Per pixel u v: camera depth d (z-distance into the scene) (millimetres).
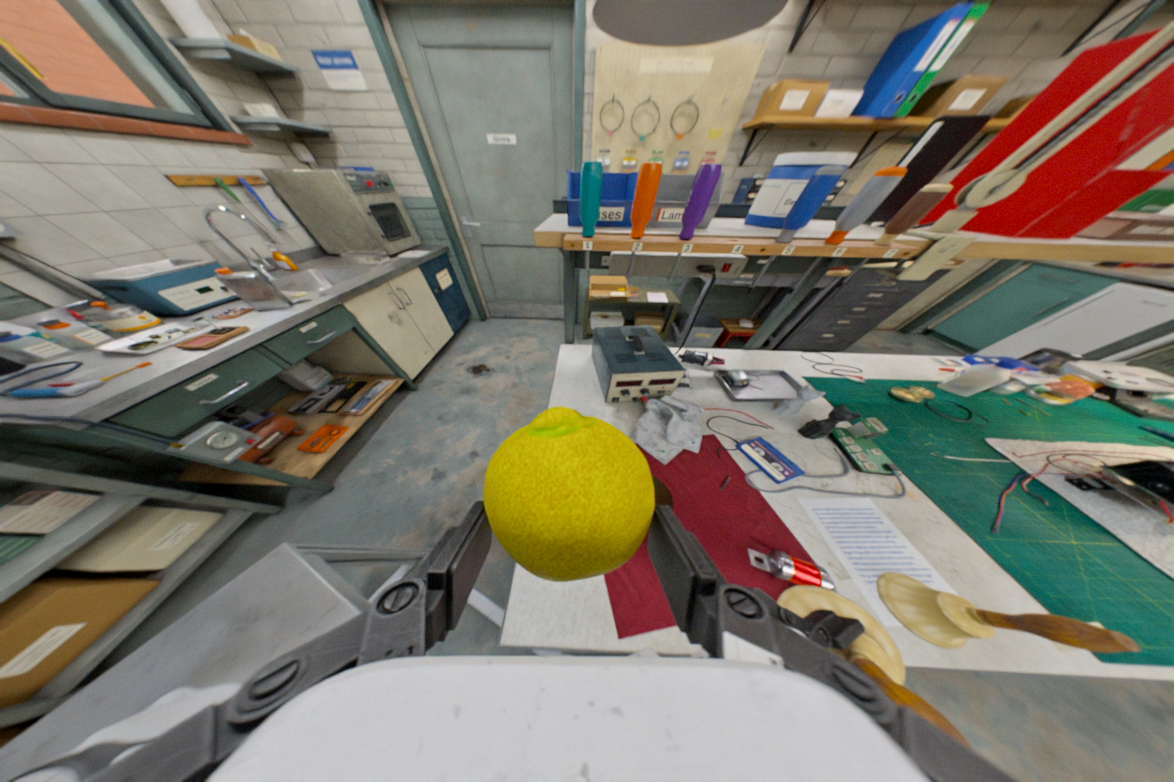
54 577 727
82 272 847
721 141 1386
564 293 654
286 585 421
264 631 379
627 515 85
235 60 1120
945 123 354
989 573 345
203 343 752
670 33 286
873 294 1634
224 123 1152
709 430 536
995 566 352
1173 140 270
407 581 71
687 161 1447
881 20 1074
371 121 1390
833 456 490
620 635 292
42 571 605
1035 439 528
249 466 860
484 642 790
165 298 858
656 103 1279
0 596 562
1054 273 1766
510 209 1794
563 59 1235
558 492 81
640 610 309
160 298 850
